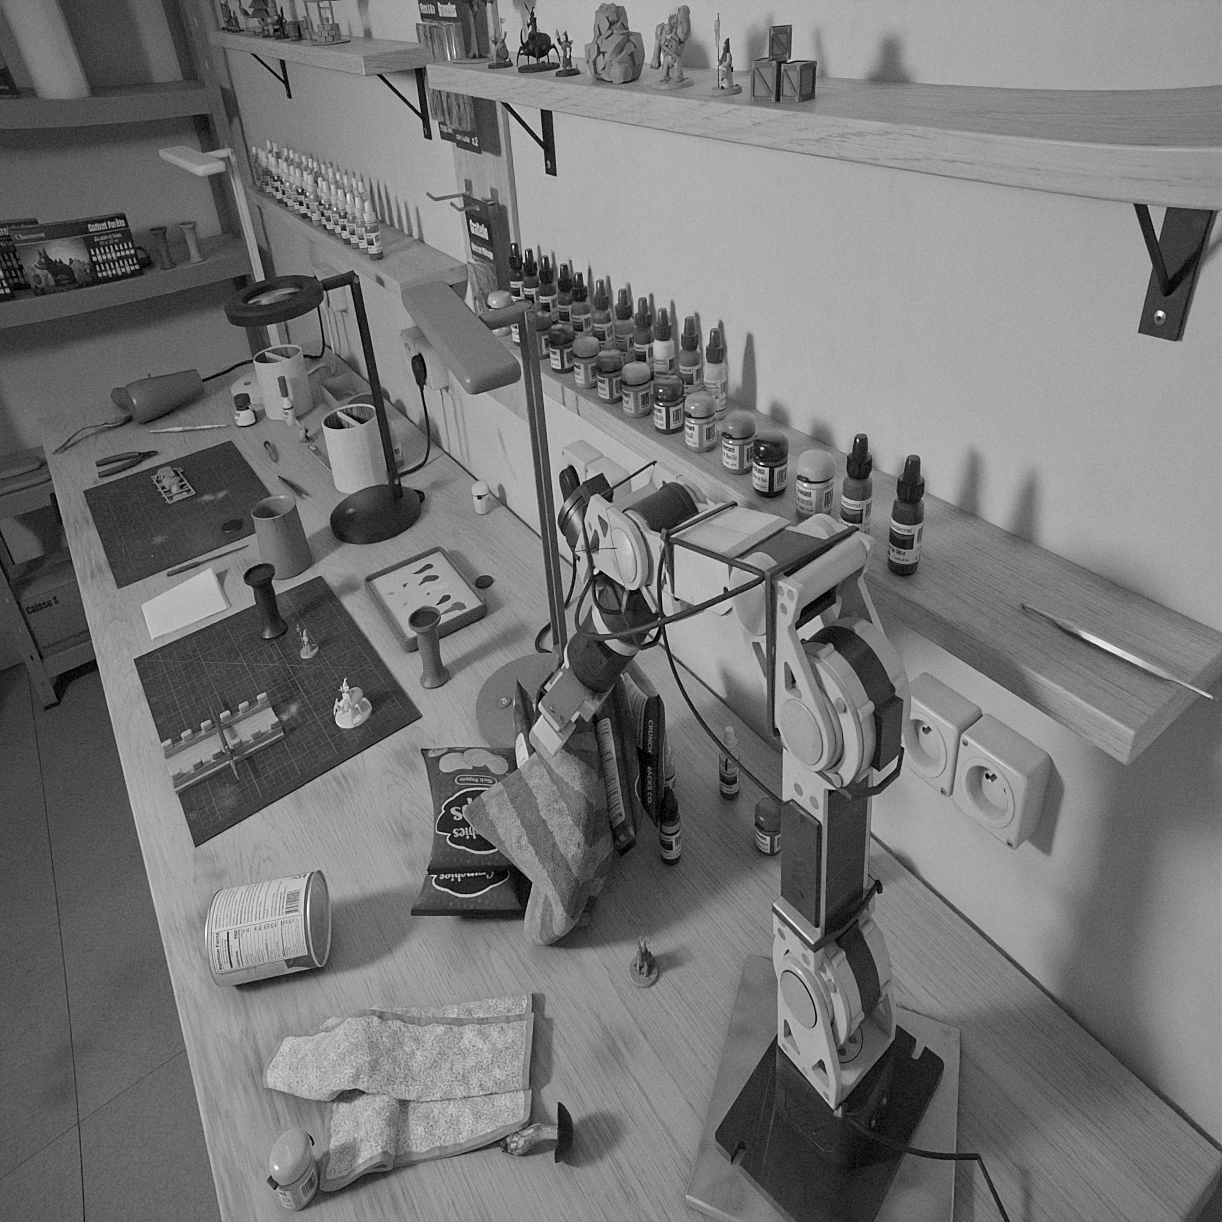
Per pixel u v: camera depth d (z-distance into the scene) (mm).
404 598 1376
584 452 1270
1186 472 596
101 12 2466
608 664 774
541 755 877
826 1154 699
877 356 788
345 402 1970
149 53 2544
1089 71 581
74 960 1951
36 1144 1665
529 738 870
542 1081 788
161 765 1147
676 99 733
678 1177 719
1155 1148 718
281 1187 711
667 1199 708
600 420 987
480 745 1125
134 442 1961
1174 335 575
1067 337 638
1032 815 761
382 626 1348
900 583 677
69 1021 1841
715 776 1052
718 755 1078
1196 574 609
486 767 965
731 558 564
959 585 669
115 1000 1865
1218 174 429
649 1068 789
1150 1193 695
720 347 904
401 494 1612
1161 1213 686
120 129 2556
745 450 822
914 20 672
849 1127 670
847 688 538
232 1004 873
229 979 858
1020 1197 693
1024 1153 716
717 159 894
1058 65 595
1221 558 593
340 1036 797
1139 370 603
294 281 1435
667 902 920
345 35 1645
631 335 1044
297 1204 720
